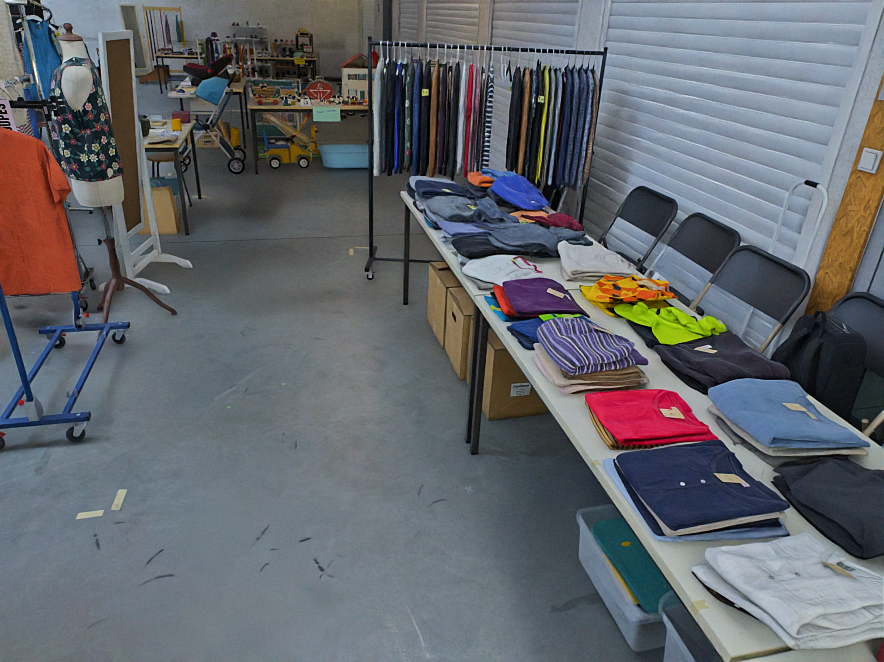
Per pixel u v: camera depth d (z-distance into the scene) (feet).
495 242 9.472
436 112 13.133
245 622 6.542
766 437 5.122
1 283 8.551
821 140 8.882
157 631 6.408
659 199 12.037
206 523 7.761
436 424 9.815
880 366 7.393
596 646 6.454
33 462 8.644
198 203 20.032
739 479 4.832
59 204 8.381
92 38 49.225
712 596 4.049
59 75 10.121
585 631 6.606
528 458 9.151
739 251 9.467
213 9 50.204
